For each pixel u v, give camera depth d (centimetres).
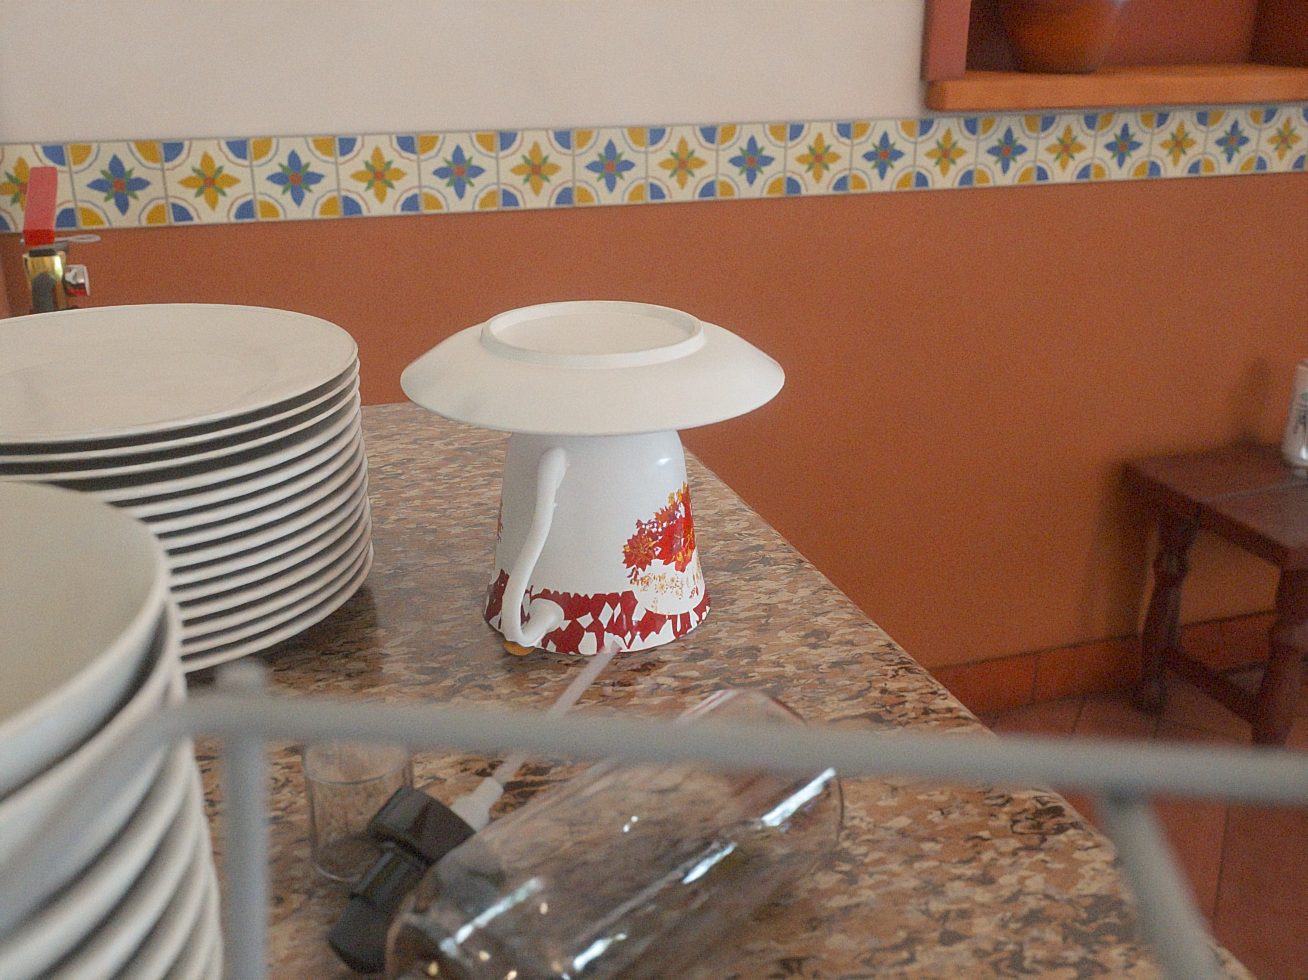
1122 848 13.0
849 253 182.3
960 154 182.0
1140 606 224.3
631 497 50.7
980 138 182.2
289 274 158.7
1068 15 182.5
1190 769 13.3
